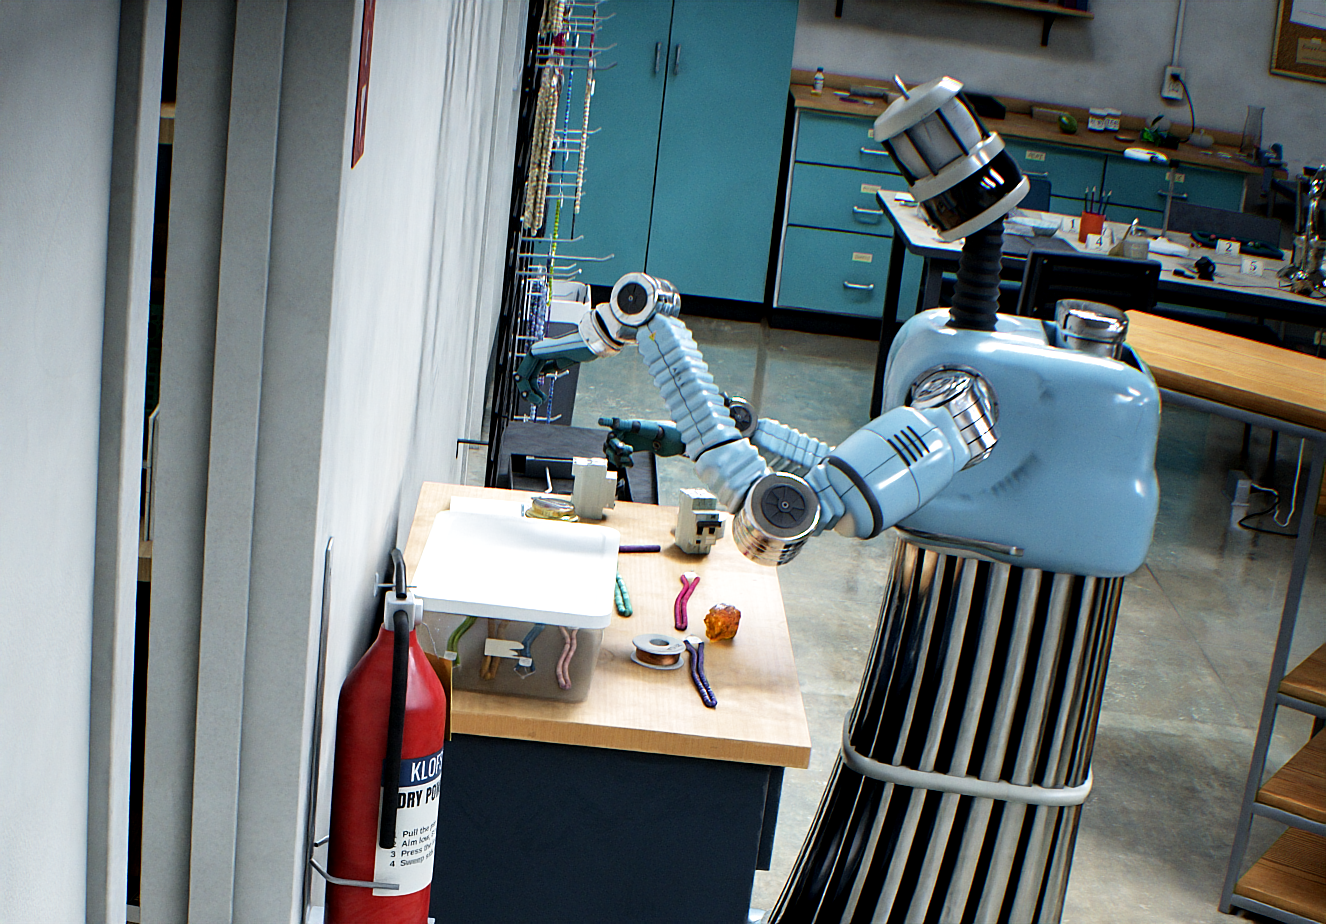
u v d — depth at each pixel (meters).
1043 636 3.190
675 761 2.754
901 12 8.745
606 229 8.746
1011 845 3.322
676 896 2.826
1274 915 4.441
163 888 2.270
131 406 1.103
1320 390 4.240
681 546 3.338
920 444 2.912
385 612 2.408
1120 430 3.032
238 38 1.917
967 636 3.229
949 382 2.958
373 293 2.607
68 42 0.916
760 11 8.359
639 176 8.653
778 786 2.774
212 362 2.051
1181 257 6.983
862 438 2.920
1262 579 6.553
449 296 4.389
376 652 2.413
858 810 3.364
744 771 2.755
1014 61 8.795
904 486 2.907
